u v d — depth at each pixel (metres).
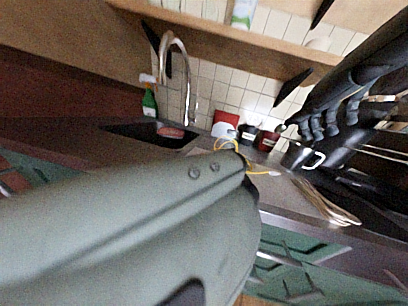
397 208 0.302
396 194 0.447
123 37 0.389
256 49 0.327
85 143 0.208
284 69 0.391
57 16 0.249
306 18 0.396
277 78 0.476
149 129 0.506
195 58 0.502
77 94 0.314
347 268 0.251
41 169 0.231
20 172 0.251
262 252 0.195
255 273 0.287
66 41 0.270
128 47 0.415
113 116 0.429
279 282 0.371
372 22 0.384
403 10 0.065
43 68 0.246
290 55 0.312
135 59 0.454
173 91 0.588
